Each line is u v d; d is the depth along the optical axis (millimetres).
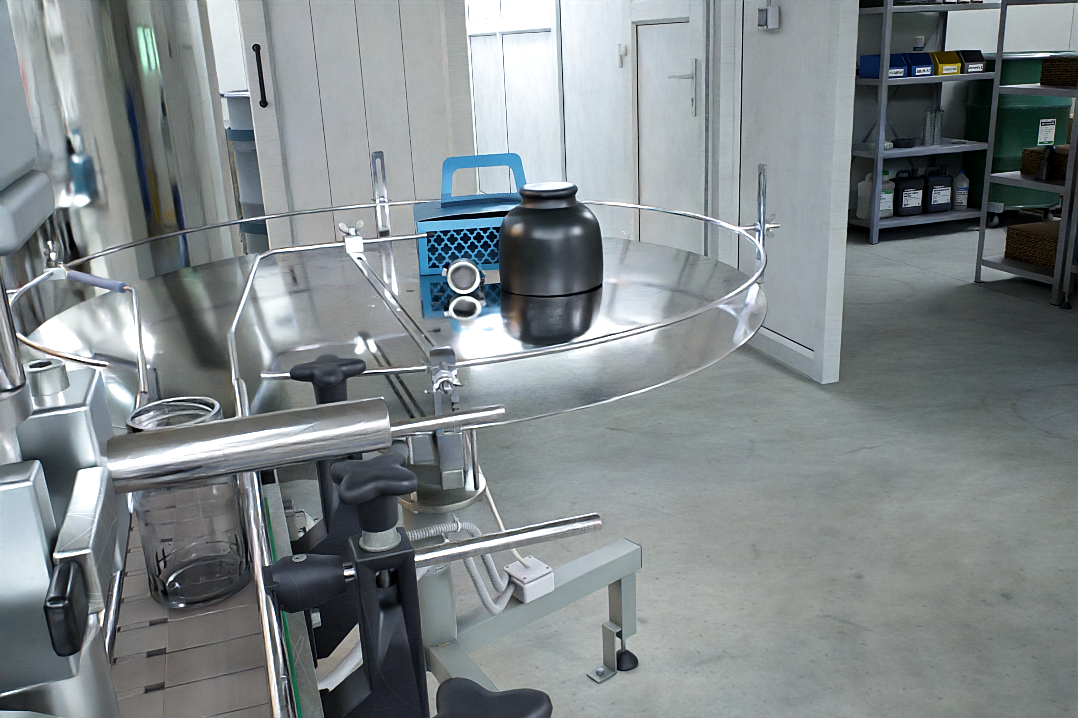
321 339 1276
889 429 3040
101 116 2151
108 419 199
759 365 3672
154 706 570
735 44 3679
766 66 3538
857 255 5346
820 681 1886
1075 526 2411
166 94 2289
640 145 4472
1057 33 6220
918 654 1952
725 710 1818
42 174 169
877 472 2753
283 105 4048
